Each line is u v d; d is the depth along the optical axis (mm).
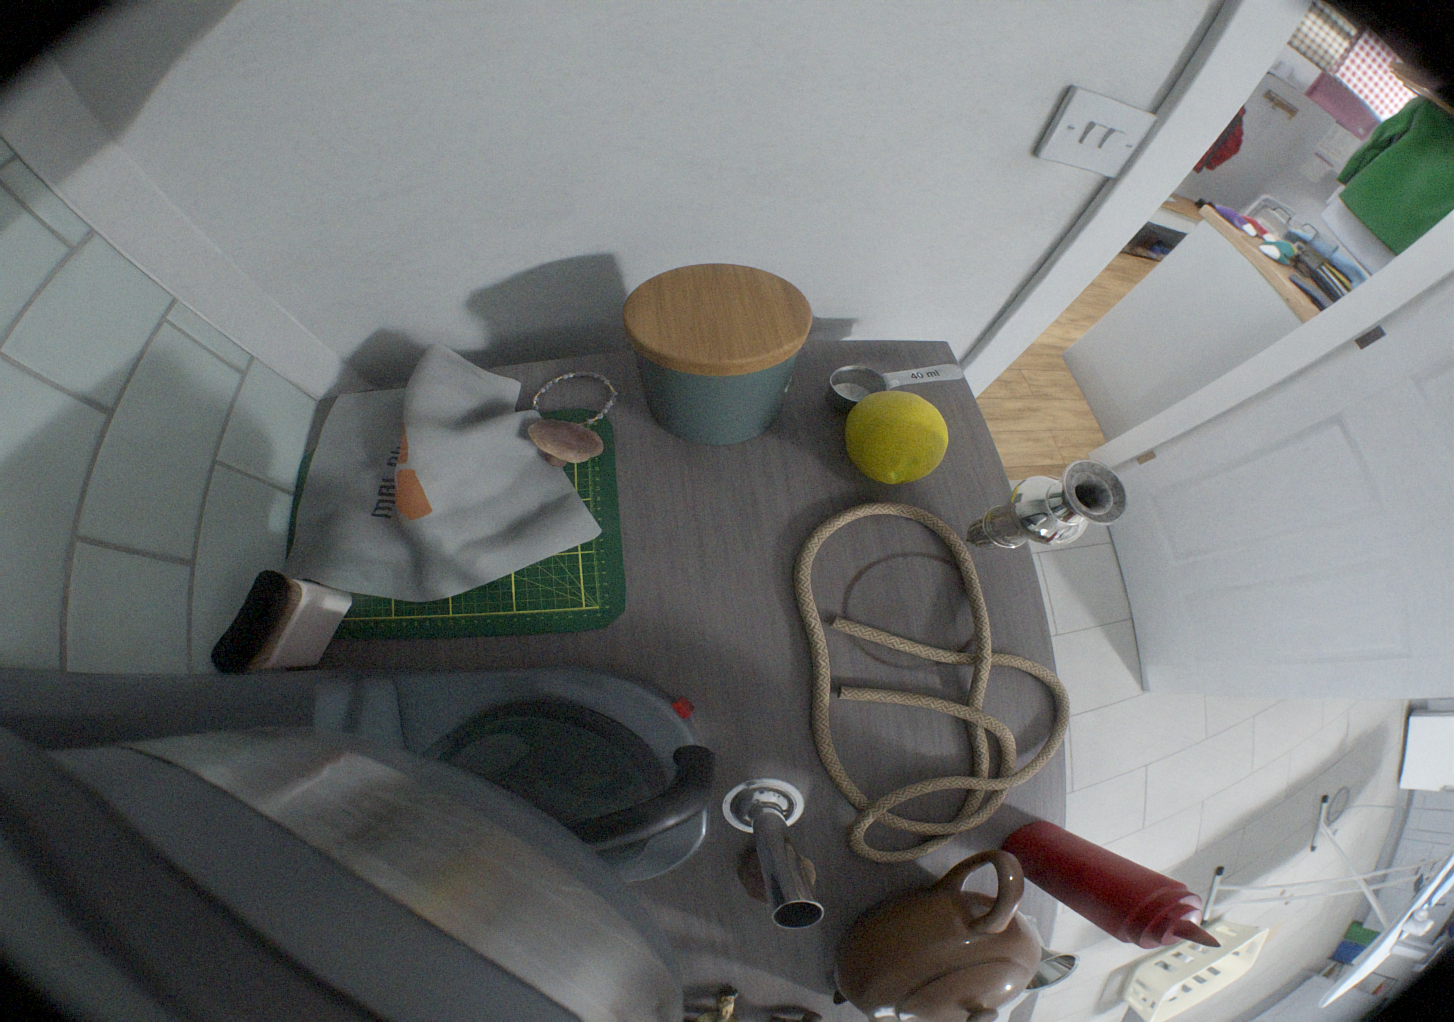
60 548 136
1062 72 147
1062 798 292
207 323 243
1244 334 769
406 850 58
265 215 220
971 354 564
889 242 365
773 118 226
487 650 332
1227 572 866
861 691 316
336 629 329
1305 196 935
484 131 209
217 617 259
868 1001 159
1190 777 1035
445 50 130
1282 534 705
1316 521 610
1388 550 429
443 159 225
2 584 93
